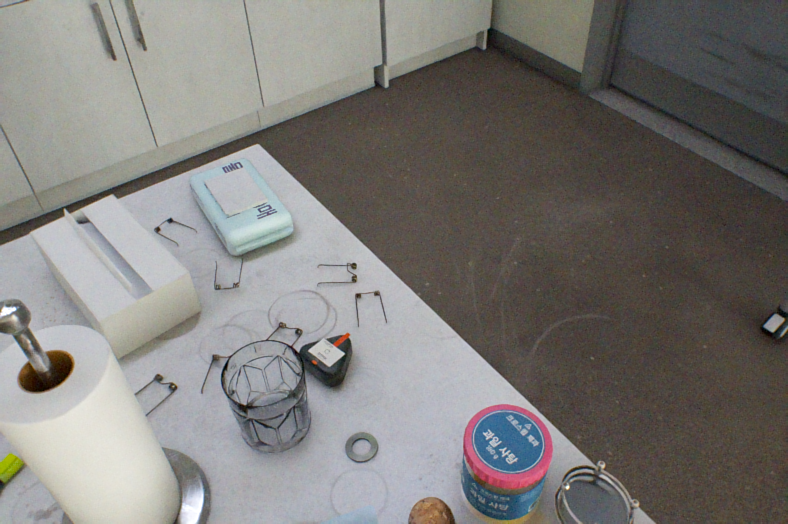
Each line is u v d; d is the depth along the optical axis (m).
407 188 2.257
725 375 1.679
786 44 2.055
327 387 0.789
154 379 0.784
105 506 0.577
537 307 1.859
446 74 2.798
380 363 0.812
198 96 2.238
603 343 1.762
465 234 2.083
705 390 1.649
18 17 1.798
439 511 0.642
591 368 1.706
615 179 2.259
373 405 0.769
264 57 2.303
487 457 0.612
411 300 0.884
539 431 0.630
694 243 2.024
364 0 2.414
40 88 1.931
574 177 2.273
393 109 2.615
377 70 2.720
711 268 1.947
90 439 0.520
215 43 2.170
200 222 1.010
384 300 0.885
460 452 0.723
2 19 1.778
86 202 2.253
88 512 0.579
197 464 0.717
